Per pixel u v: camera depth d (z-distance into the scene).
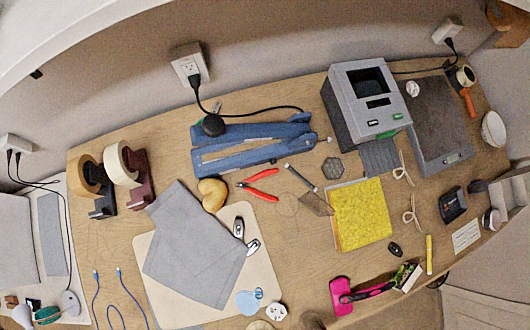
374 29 0.568
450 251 0.590
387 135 0.532
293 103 0.694
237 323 0.559
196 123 0.673
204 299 0.569
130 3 0.123
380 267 0.589
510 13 0.337
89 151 0.664
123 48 0.410
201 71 0.528
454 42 0.676
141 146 0.667
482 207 0.618
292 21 0.491
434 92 0.670
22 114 0.416
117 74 0.474
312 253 0.601
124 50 0.416
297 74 0.729
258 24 0.477
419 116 0.649
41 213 0.756
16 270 0.568
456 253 0.586
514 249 0.691
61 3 0.120
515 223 0.692
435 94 0.669
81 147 0.668
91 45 0.361
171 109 0.713
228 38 0.496
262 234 0.613
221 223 0.617
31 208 0.762
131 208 0.569
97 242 0.601
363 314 0.559
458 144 0.629
